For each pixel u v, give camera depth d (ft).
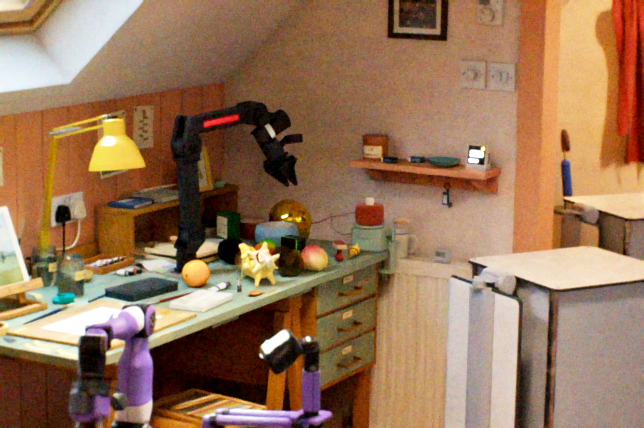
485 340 14.651
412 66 17.395
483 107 17.061
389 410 17.771
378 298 17.655
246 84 18.447
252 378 16.558
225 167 18.749
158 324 13.818
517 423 14.420
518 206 16.979
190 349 16.885
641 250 17.860
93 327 9.631
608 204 18.519
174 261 16.331
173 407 14.738
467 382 14.956
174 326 13.884
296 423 9.550
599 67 25.987
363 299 17.061
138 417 10.267
